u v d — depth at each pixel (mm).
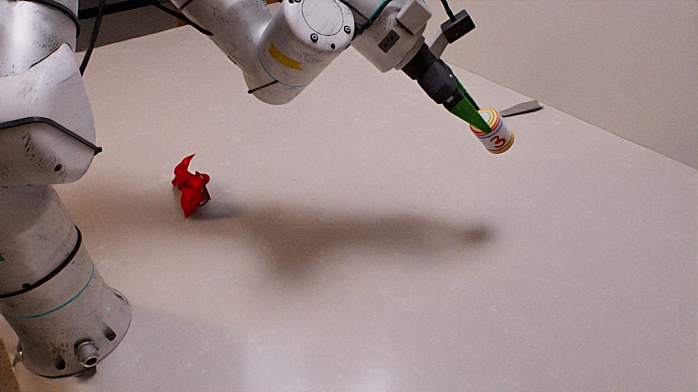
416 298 770
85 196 954
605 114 1159
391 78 1377
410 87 1335
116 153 1070
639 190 994
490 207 945
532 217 924
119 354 685
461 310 753
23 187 540
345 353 692
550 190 989
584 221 918
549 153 1094
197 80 1350
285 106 1243
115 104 1239
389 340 710
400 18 629
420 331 722
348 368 674
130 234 873
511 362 684
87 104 518
